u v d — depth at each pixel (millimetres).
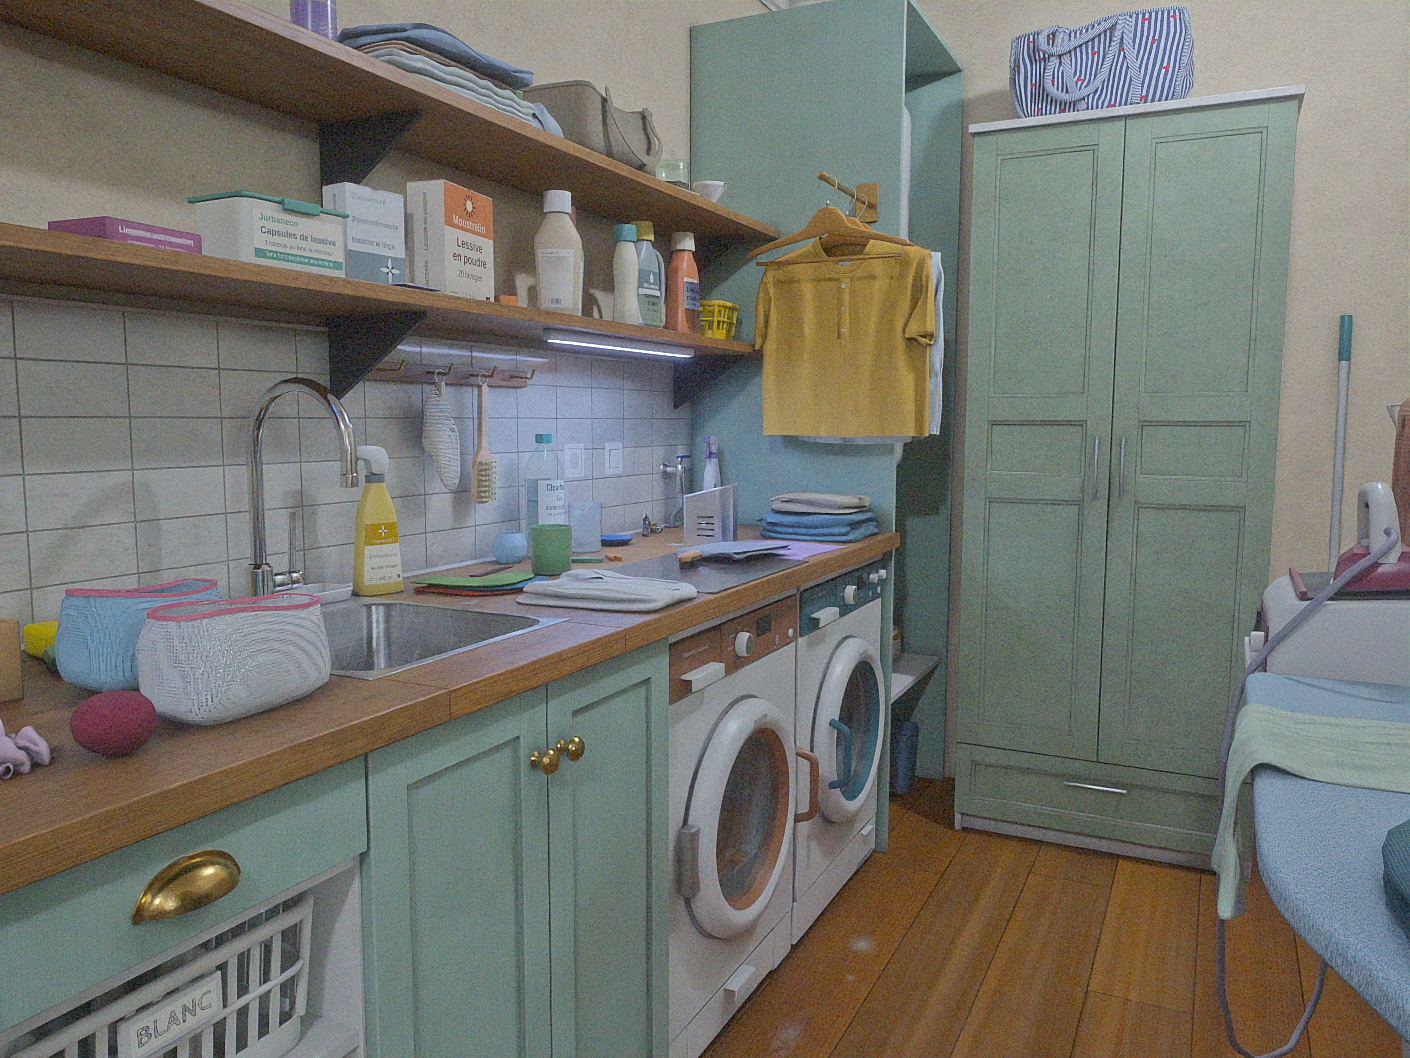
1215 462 2626
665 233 2760
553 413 2389
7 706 1081
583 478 2515
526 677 1287
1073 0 3084
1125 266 2670
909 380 2544
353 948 1111
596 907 1518
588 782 1481
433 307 1624
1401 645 1224
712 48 2873
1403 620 1220
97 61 1407
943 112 3243
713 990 1944
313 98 1601
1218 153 2558
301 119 1717
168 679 994
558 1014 1426
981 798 2975
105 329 1427
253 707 1067
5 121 1306
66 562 1395
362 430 1863
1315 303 2883
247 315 1642
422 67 1611
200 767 895
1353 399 2864
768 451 2913
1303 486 2938
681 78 2870
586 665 1409
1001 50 3187
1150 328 2663
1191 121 2572
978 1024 2059
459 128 1764
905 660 3359
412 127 1759
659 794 1659
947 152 3249
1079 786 2807
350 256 1629
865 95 2696
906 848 2901
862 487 2801
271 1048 1053
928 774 3469
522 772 1323
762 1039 2006
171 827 854
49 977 789
